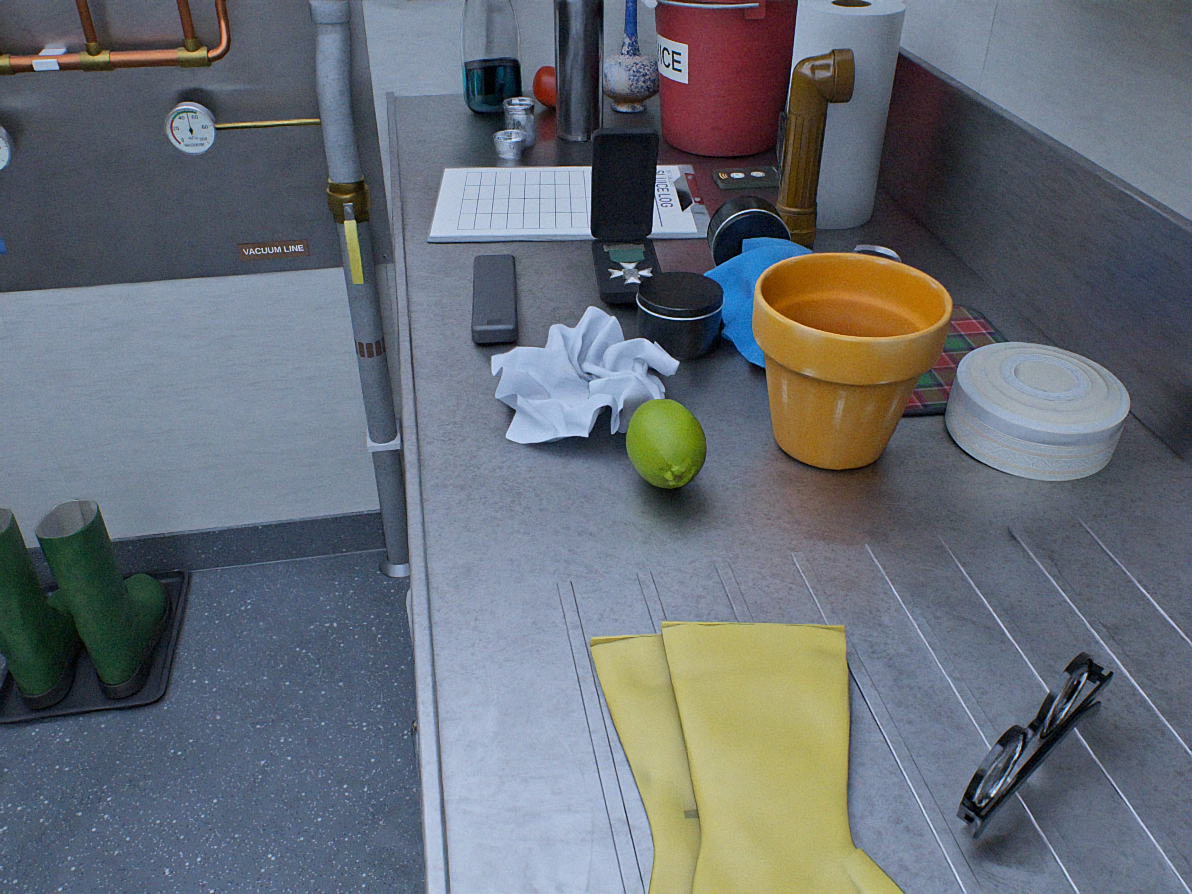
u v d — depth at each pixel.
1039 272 0.961
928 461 0.797
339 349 1.813
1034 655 0.626
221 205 1.628
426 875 0.499
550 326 0.973
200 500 1.936
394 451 1.869
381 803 1.586
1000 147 1.004
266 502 1.967
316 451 1.923
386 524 1.958
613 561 0.699
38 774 1.627
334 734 1.694
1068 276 0.918
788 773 0.535
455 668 0.619
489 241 1.131
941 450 0.809
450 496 0.757
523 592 0.674
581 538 0.719
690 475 0.737
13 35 1.440
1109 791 0.550
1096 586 0.681
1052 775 0.558
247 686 1.778
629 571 0.691
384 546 2.070
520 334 0.960
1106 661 0.626
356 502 2.006
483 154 1.363
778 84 1.318
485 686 0.608
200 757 1.655
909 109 1.178
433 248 1.117
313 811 1.574
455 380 0.892
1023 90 0.980
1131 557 0.705
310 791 1.603
